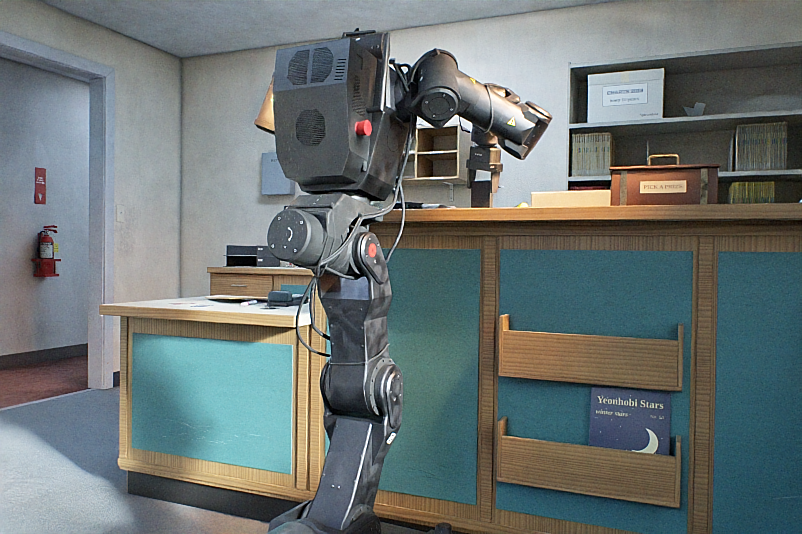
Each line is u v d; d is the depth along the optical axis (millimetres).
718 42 3635
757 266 1674
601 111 3553
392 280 2071
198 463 2382
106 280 4446
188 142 5078
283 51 1470
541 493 1894
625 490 1733
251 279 4292
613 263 1810
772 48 3226
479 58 4167
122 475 2749
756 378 1677
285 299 2438
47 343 5553
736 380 1695
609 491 1748
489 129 1533
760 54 3323
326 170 1428
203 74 5015
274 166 4689
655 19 3760
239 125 4891
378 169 1493
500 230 1929
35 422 3573
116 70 4511
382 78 1442
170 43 4734
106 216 4435
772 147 3242
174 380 2417
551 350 1804
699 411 1727
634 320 1791
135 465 2489
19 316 5312
